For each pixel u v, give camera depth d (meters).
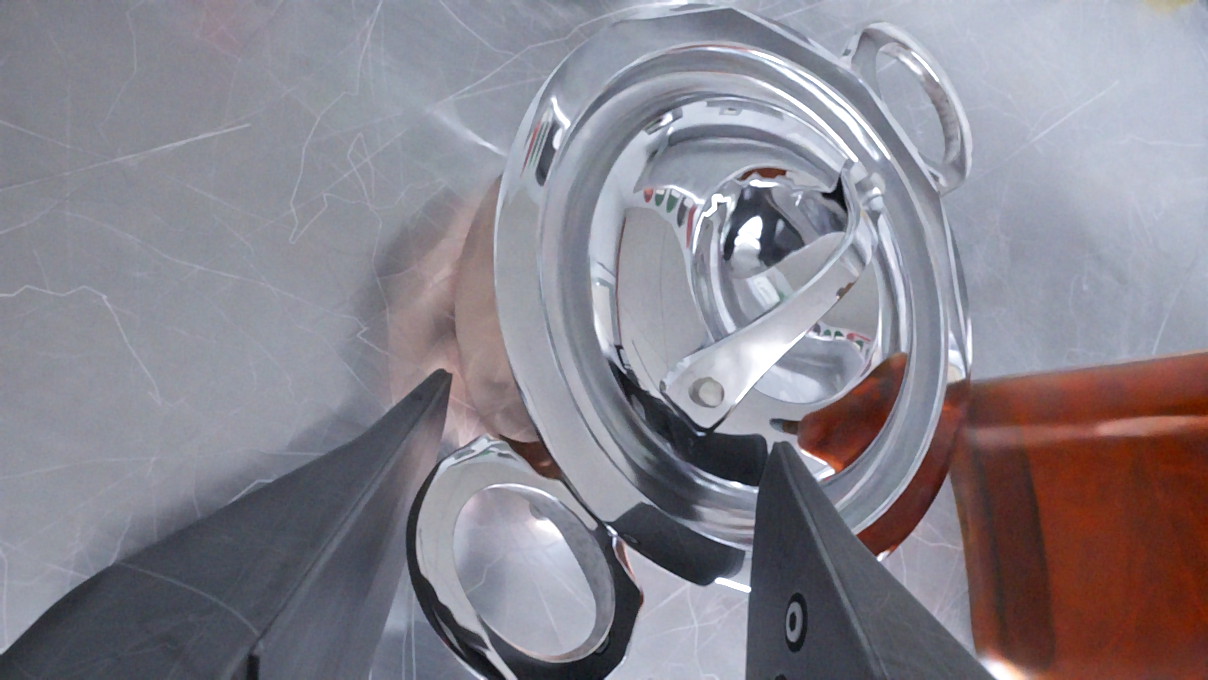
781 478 0.132
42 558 0.136
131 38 0.155
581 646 0.130
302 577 0.085
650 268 0.138
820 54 0.173
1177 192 0.344
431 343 0.175
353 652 0.111
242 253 0.159
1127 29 0.345
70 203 0.146
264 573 0.084
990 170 0.282
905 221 0.184
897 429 0.176
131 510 0.143
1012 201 0.285
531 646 0.174
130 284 0.149
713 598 0.199
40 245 0.143
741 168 0.150
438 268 0.178
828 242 0.163
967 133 0.197
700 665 0.194
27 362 0.139
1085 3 0.332
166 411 0.148
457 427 0.174
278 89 0.167
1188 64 0.367
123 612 0.076
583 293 0.138
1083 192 0.308
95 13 0.153
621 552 0.140
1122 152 0.327
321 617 0.092
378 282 0.171
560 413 0.130
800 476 0.129
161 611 0.077
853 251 0.139
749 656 0.131
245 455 0.153
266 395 0.157
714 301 0.147
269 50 0.168
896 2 0.271
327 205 0.168
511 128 0.192
